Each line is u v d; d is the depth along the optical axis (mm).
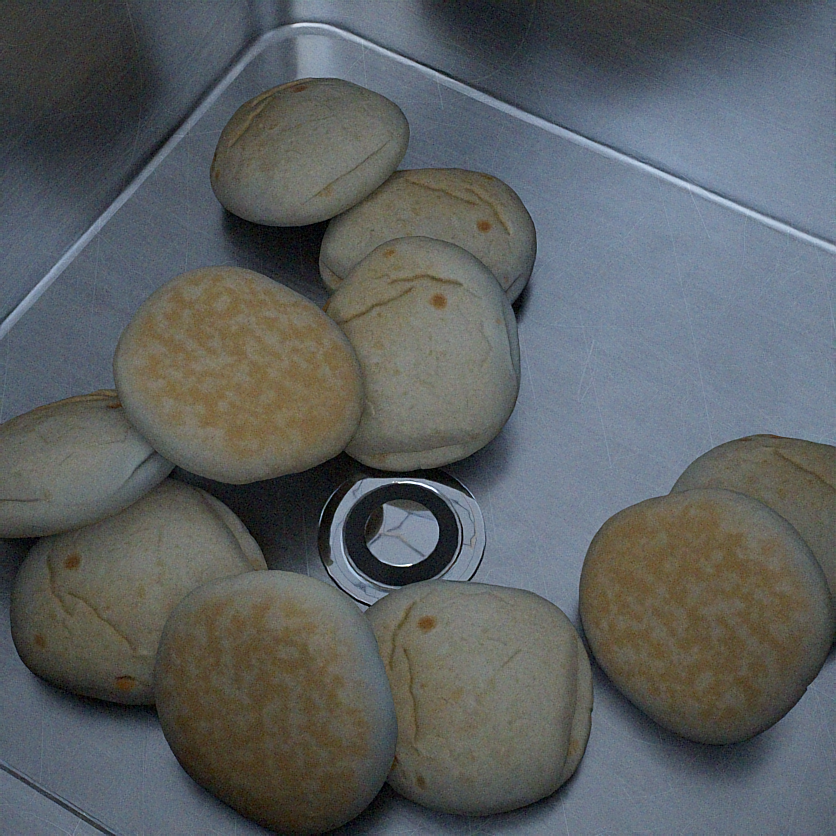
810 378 899
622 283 935
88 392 894
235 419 783
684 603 761
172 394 780
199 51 982
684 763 781
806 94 874
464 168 982
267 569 814
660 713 768
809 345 911
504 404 837
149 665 771
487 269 853
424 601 786
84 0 860
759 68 878
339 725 719
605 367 903
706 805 770
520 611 781
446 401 831
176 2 938
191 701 740
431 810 768
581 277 937
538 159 985
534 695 755
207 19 975
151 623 775
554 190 972
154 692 774
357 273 860
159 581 785
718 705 748
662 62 913
